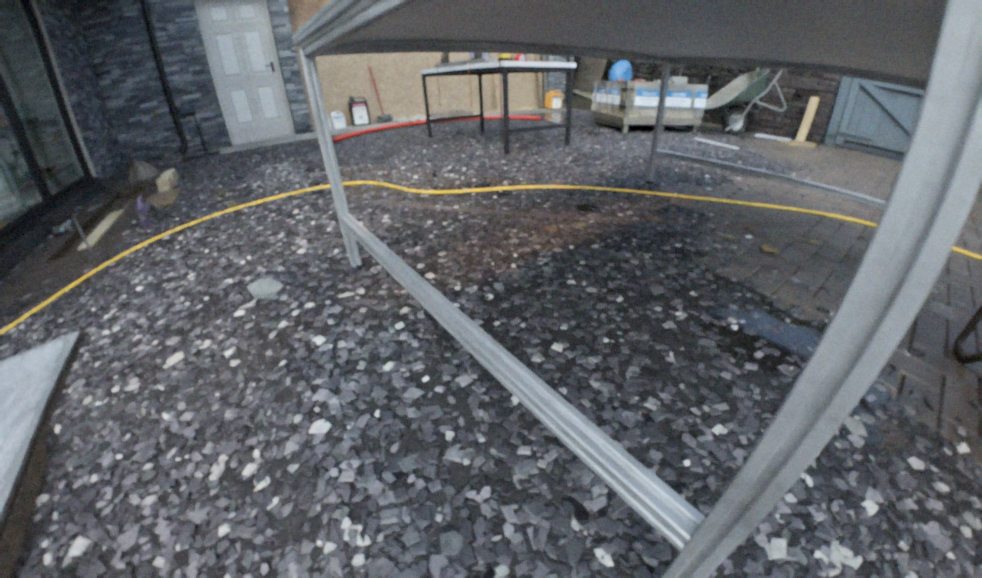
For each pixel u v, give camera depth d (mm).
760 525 499
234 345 913
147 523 534
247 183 2589
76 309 1085
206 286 1205
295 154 3619
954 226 115
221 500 583
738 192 2053
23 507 490
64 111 2533
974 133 98
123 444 665
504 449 647
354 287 1168
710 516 287
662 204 1831
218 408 774
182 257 1439
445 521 538
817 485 544
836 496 522
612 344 890
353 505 559
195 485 603
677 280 1154
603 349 872
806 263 1255
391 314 1030
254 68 4573
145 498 568
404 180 2380
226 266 1340
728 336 901
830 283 1127
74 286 1254
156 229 1798
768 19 574
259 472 634
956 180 110
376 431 681
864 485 529
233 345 911
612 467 388
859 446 593
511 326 969
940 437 582
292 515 558
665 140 3729
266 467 644
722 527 288
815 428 194
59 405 706
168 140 4141
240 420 747
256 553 510
